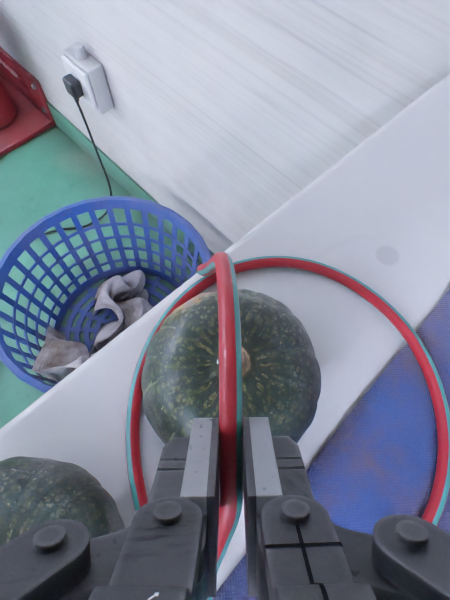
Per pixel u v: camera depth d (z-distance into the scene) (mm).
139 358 214
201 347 170
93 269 1173
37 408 209
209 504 88
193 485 92
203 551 81
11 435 203
